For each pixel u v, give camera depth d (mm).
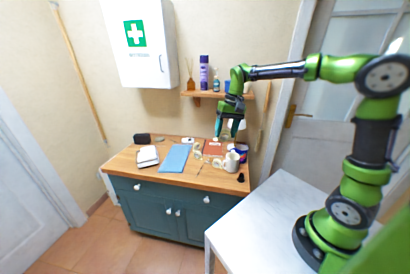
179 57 963
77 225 1311
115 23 797
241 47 865
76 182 1267
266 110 1004
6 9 806
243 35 836
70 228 1321
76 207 1275
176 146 1063
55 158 1098
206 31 865
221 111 485
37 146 979
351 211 336
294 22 765
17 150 934
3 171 903
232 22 819
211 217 909
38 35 943
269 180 732
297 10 741
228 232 511
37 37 939
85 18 973
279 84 914
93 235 1268
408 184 1025
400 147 1011
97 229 1313
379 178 294
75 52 1101
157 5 719
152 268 1066
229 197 789
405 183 1026
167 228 1092
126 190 969
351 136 1045
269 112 1006
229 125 944
